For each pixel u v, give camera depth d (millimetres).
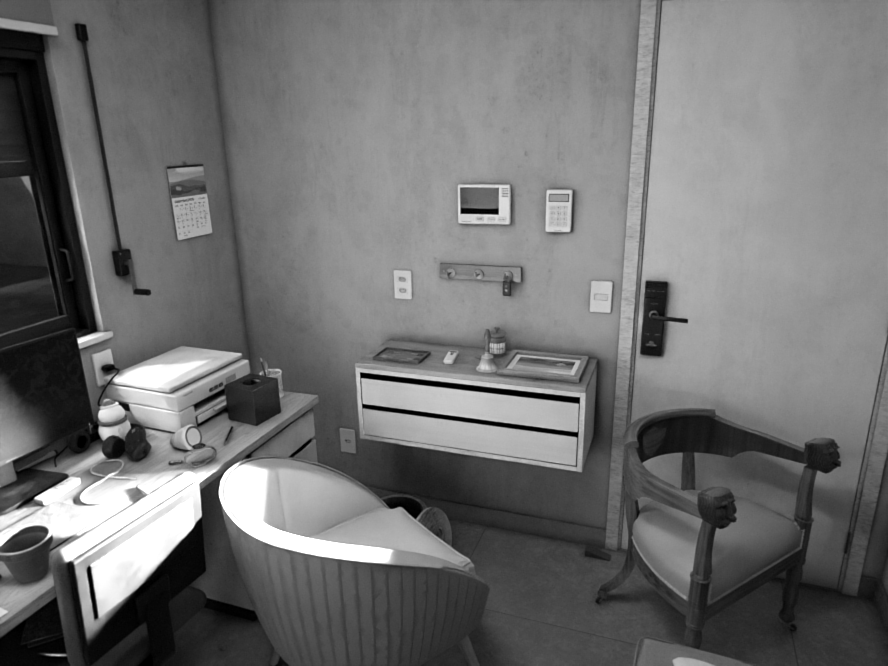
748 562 2000
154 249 2513
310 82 2615
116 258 2324
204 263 2785
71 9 2094
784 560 2119
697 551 1868
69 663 1604
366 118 2577
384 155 2596
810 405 2311
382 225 2690
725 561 1965
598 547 2769
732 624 2323
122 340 2405
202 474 1935
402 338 2816
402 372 2493
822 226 2134
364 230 2726
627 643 2249
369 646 1652
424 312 2741
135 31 2339
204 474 1935
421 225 2629
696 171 2217
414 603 1655
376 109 2551
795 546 2134
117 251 2316
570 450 2339
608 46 2198
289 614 1637
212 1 2661
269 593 1646
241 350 3077
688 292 2343
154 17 2415
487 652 2225
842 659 2159
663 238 2318
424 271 2685
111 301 2343
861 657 2165
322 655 1673
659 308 2366
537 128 2359
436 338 2758
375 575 1570
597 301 2460
